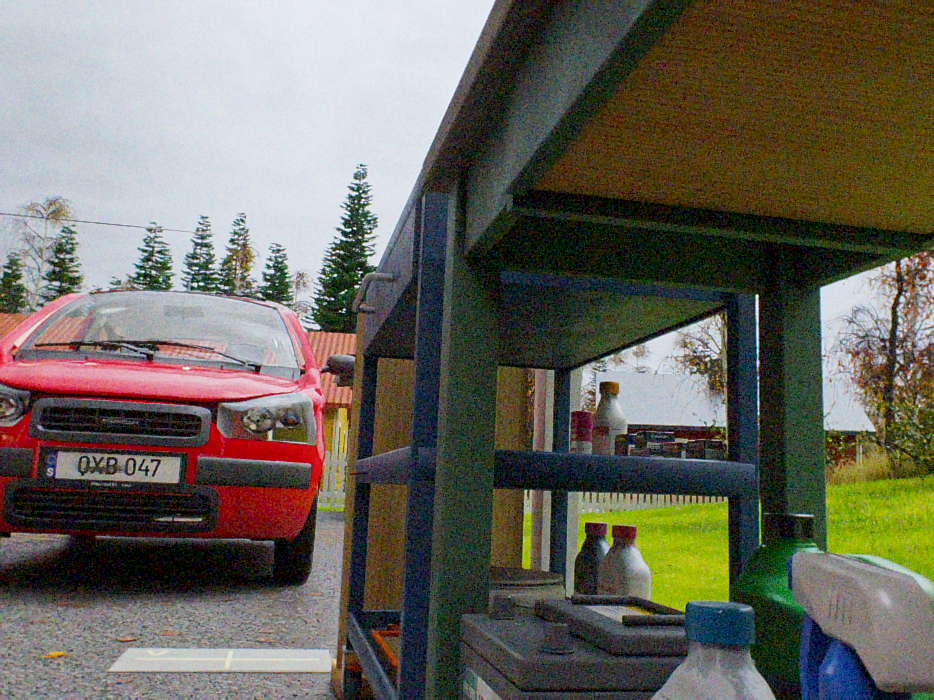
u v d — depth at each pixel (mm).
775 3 412
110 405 3301
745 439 1106
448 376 845
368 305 1700
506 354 1704
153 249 41081
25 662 2016
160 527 3274
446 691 797
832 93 500
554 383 1884
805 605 378
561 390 1862
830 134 555
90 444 3230
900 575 332
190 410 3372
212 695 1787
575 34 522
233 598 3265
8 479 3188
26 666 1975
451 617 808
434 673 800
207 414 3389
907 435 11129
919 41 440
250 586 3658
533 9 590
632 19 430
